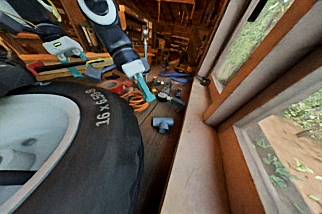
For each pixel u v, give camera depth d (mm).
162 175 173
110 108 120
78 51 209
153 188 154
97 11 109
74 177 58
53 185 53
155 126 274
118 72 2609
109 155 76
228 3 350
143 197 142
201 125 222
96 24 118
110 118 106
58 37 177
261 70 108
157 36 3956
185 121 224
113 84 387
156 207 135
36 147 110
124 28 2089
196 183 121
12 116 106
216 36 425
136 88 409
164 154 209
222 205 106
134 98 333
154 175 171
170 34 5362
